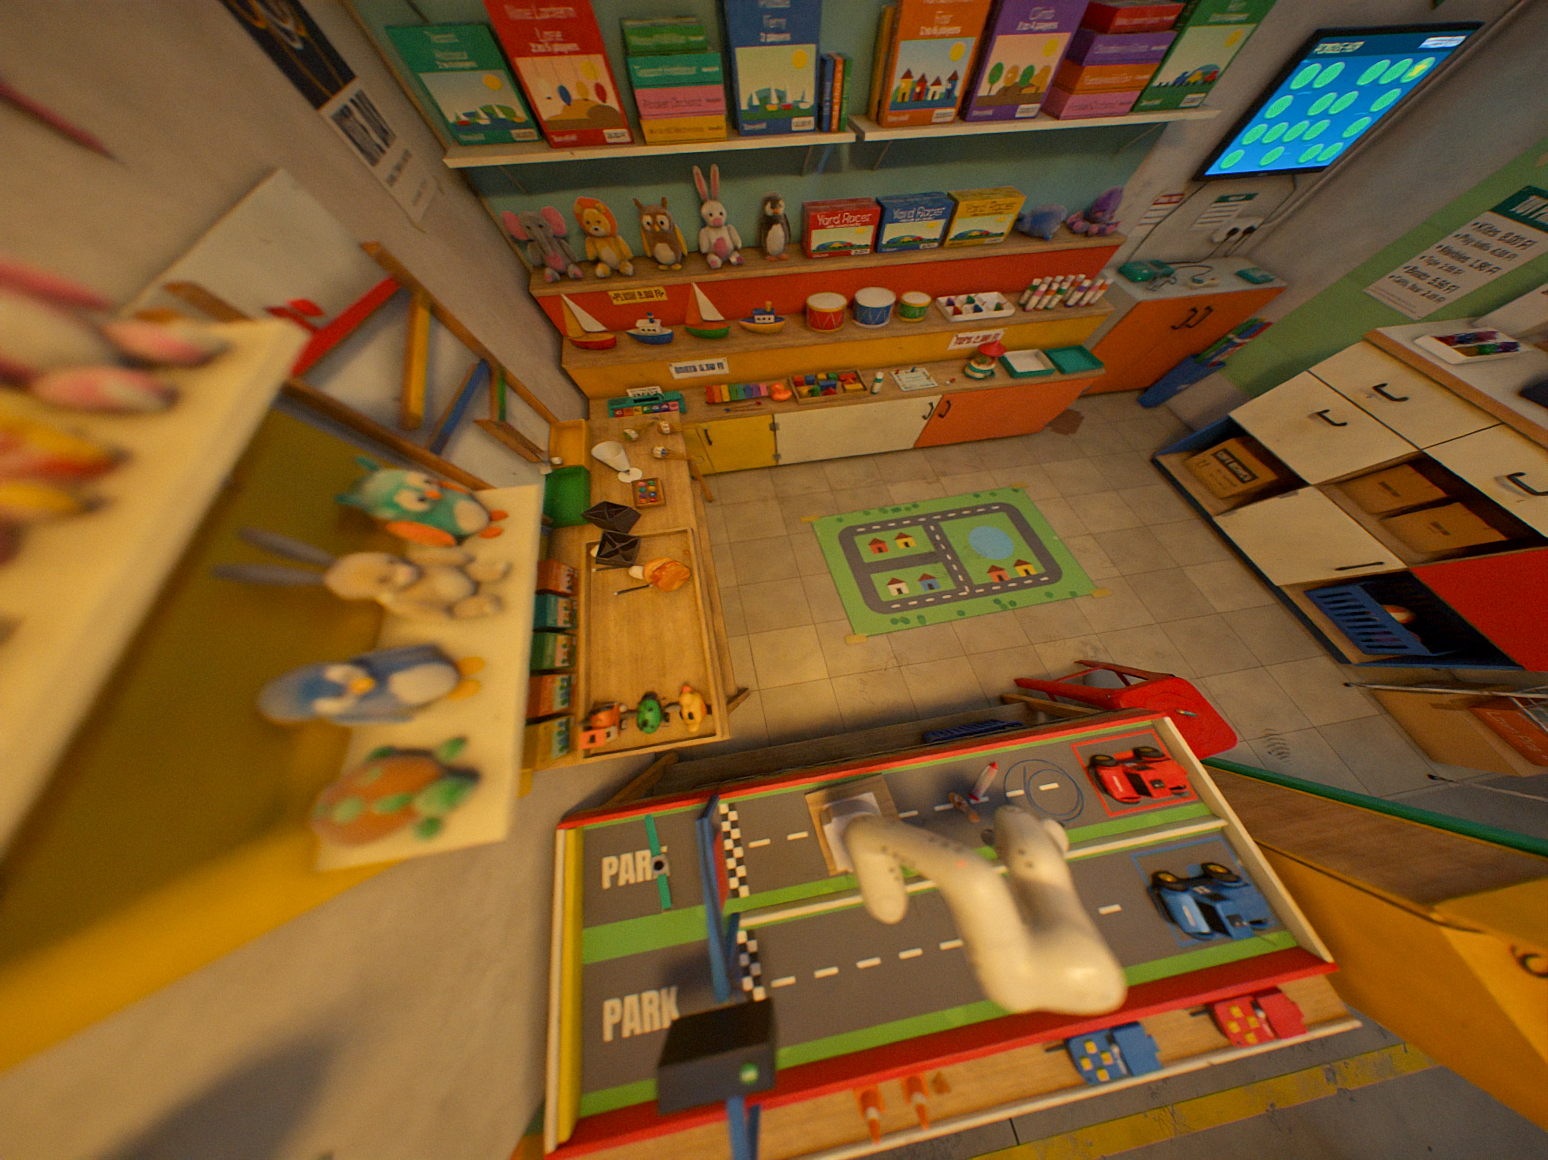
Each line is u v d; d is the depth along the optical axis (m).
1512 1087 0.531
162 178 0.448
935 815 0.817
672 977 0.700
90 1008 0.285
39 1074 0.265
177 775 0.350
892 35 0.902
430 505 0.522
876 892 0.546
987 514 1.896
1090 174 1.345
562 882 0.735
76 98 0.397
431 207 0.920
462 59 0.859
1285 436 1.485
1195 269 1.725
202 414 0.287
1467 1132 0.970
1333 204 1.512
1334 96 1.195
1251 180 1.456
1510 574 1.103
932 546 1.809
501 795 0.456
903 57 0.921
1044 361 1.635
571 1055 0.634
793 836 0.801
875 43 0.971
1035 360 1.665
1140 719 0.868
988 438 2.051
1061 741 0.884
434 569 0.515
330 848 0.432
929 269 1.426
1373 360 1.242
